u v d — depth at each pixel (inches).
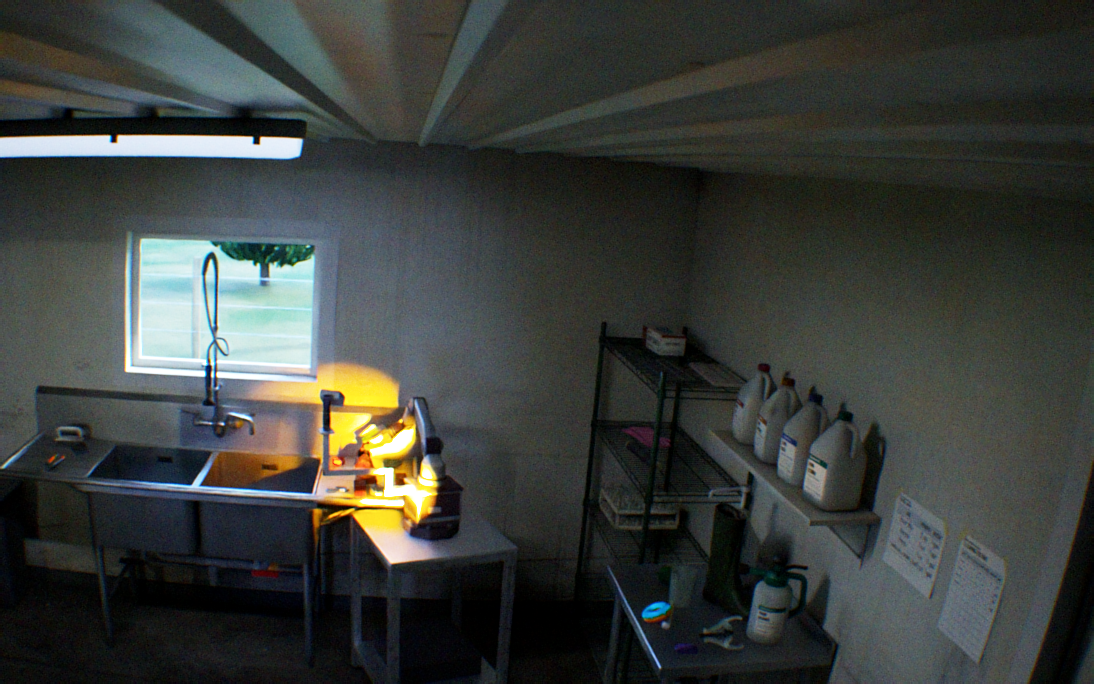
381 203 161.05
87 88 48.68
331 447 166.91
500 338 169.43
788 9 18.49
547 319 170.00
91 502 139.82
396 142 159.16
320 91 52.38
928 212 90.15
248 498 142.23
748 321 142.50
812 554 113.95
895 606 91.55
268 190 157.39
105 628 145.67
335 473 134.22
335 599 175.20
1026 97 24.29
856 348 106.15
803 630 110.39
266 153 75.14
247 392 164.15
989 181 65.53
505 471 174.96
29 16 21.98
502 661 144.35
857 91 30.81
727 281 152.82
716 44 25.11
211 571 157.17
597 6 21.28
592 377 173.62
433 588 177.95
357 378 166.97
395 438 168.37
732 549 115.37
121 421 159.66
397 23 25.53
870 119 36.03
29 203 150.09
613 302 171.20
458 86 38.36
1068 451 65.44
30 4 20.30
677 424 176.68
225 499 141.68
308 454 166.34
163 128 72.48
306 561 147.69
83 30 25.82
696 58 28.47
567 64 33.58
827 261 115.03
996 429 76.46
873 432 100.67
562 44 28.22
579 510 178.95
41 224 151.36
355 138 150.95
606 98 46.44
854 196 107.57
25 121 70.00
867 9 17.32
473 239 164.89
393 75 41.24
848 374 107.92
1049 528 66.90
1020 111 25.39
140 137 72.43
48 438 156.19
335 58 35.03
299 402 165.83
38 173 149.25
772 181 134.21
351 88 49.42
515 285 167.79
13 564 152.07
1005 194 75.91
